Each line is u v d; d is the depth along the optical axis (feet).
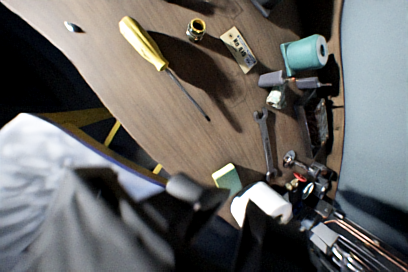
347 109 1.110
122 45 0.536
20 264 0.660
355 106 1.015
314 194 1.938
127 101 0.618
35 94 2.096
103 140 2.939
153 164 3.605
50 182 0.597
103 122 2.847
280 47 0.883
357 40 0.755
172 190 0.193
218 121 0.843
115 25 0.492
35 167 0.556
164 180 1.031
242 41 0.756
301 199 1.764
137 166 0.931
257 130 0.990
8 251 0.623
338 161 1.553
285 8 0.817
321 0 0.740
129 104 0.626
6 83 1.966
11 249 0.624
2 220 0.576
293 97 1.068
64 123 0.638
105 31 0.482
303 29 0.942
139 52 0.530
